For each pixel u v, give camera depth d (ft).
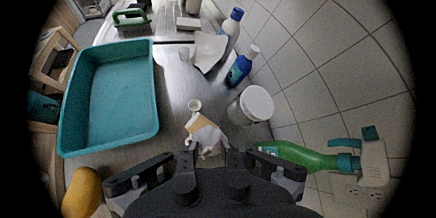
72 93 0.428
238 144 0.908
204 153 0.363
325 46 0.467
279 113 0.948
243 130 0.980
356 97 0.371
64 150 0.303
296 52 0.662
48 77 1.428
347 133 0.429
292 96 0.785
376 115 0.286
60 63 2.063
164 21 1.255
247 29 1.081
